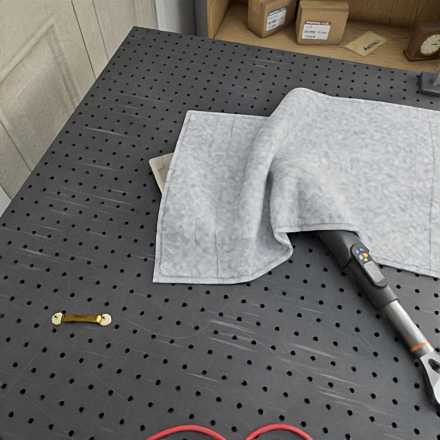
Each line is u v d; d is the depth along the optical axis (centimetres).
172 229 57.9
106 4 109.5
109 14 112.0
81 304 54.0
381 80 80.7
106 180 65.8
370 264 53.4
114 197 63.9
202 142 70.2
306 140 70.7
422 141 70.9
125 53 84.8
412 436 45.7
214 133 71.5
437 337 52.0
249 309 53.9
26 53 83.5
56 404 47.2
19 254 58.1
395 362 50.2
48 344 51.0
